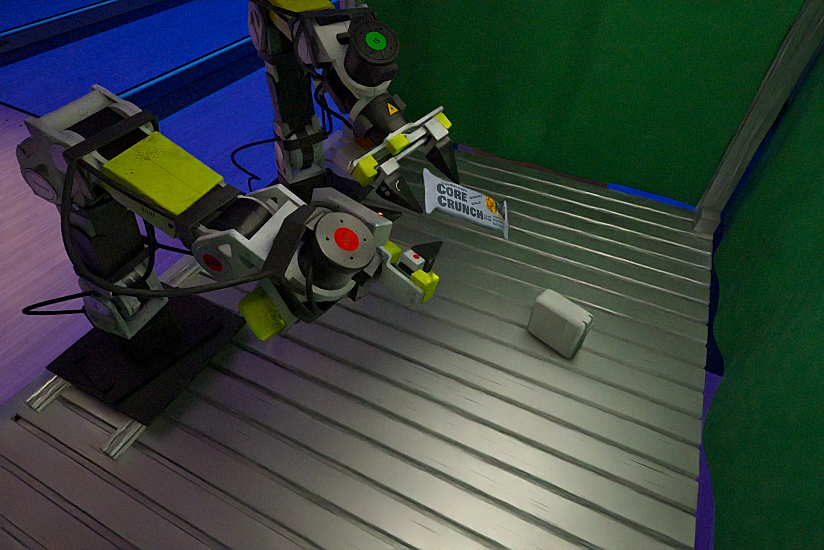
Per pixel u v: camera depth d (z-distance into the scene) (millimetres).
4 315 1737
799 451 457
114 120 444
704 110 917
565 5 907
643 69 913
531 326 767
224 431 657
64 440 645
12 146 2571
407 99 1192
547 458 635
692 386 719
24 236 2048
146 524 572
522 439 663
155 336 684
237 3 4382
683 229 978
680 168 1005
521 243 942
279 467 623
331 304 473
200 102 2958
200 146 2587
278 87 790
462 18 1008
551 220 994
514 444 648
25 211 2171
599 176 1089
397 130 586
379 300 832
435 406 688
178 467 633
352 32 524
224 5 4337
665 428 667
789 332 527
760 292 674
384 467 624
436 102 1153
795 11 766
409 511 586
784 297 613
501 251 925
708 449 634
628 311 819
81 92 3045
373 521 578
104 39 3710
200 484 618
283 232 402
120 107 445
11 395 1506
